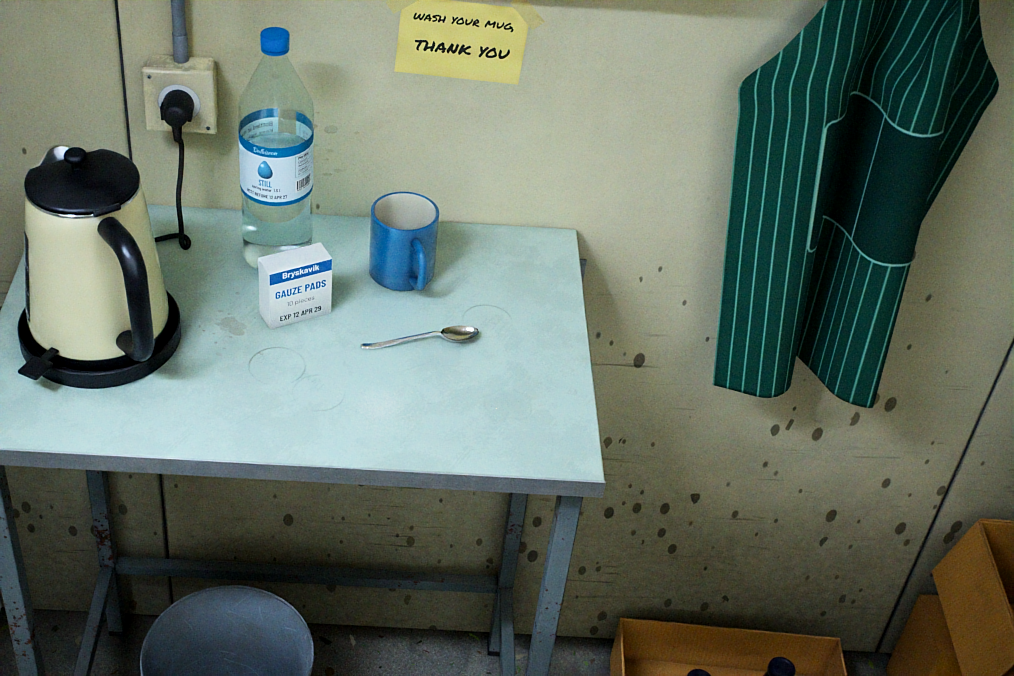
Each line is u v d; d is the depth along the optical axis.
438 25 1.603
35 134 1.712
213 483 2.112
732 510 2.129
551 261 1.727
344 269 1.691
